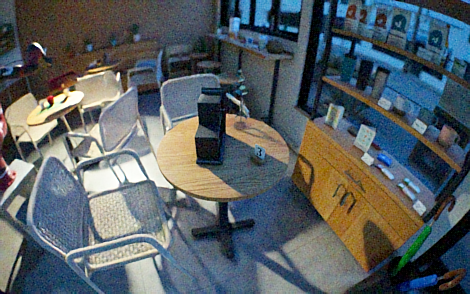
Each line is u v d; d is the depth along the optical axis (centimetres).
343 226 117.2
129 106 133.1
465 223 60.4
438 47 52.7
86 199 90.9
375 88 89.9
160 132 228.7
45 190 57.7
